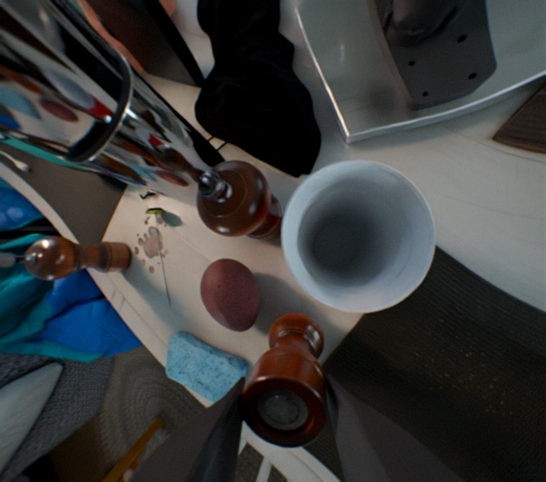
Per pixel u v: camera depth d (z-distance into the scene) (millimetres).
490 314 155
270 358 103
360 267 154
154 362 1131
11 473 991
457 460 157
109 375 1230
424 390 165
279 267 208
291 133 189
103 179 284
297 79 190
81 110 63
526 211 153
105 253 221
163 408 1109
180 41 176
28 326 231
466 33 147
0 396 791
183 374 204
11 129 62
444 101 154
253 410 89
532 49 146
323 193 116
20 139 66
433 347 166
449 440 158
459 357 159
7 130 62
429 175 175
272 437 83
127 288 260
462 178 167
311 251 171
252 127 196
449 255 166
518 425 149
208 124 212
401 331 175
